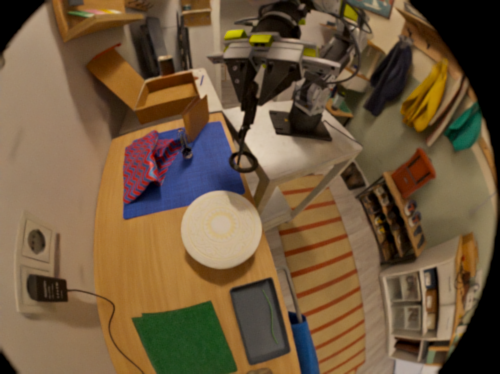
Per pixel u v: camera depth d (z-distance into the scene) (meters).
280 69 0.139
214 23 0.870
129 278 0.246
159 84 0.564
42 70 0.081
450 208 0.368
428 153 0.538
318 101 0.322
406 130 0.705
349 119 1.343
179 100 0.432
